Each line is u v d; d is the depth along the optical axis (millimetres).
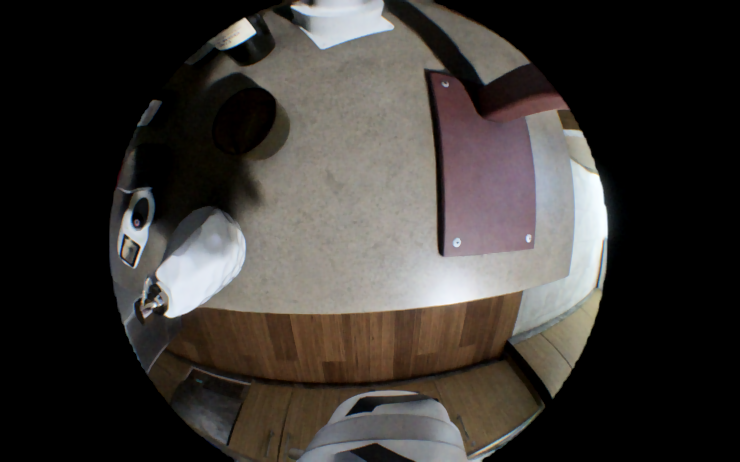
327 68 262
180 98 247
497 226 301
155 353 831
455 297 332
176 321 1225
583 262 1368
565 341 1040
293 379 1426
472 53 252
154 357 797
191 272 183
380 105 277
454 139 276
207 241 200
